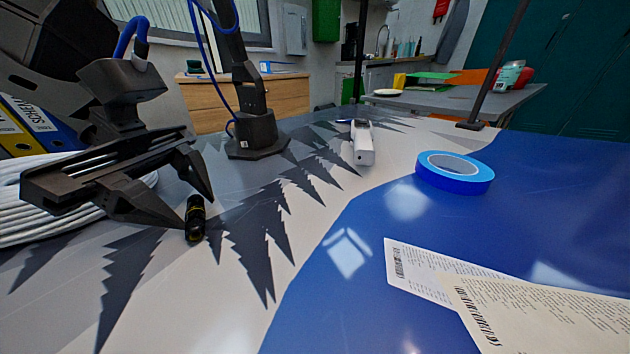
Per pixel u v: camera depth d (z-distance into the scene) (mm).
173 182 372
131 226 278
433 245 234
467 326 168
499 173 372
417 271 205
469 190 311
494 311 179
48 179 189
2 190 258
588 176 360
